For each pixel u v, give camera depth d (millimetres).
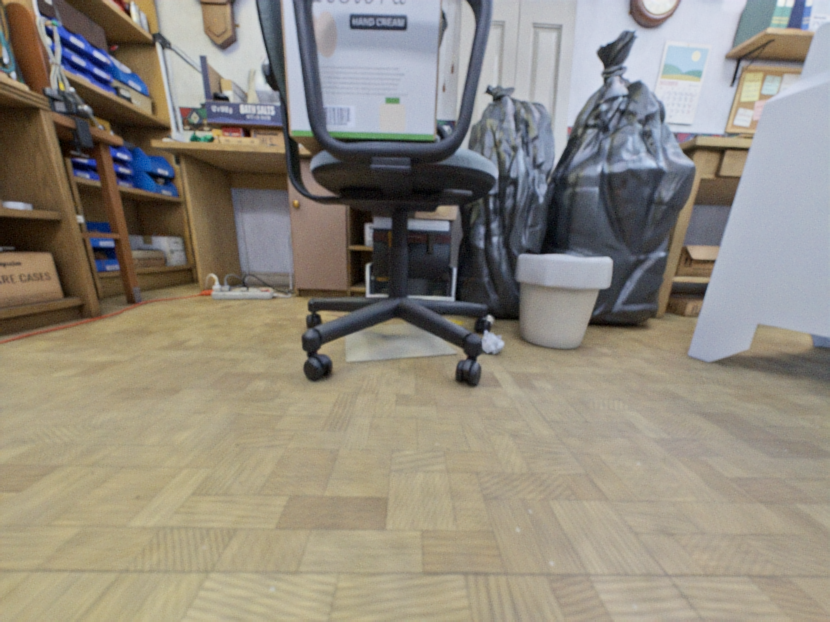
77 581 230
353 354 718
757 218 666
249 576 238
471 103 434
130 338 778
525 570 250
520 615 219
